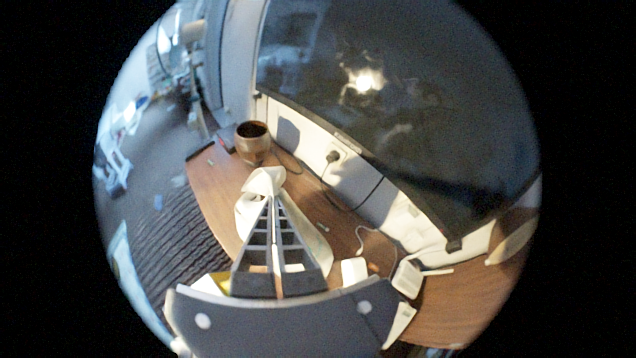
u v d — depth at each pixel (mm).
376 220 462
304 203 437
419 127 145
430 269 371
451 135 113
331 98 213
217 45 684
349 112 209
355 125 217
